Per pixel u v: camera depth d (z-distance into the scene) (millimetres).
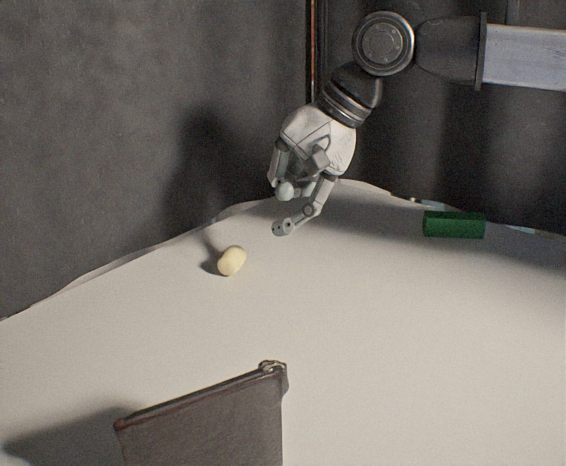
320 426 412
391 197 910
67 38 542
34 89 524
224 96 790
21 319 556
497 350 496
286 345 518
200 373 478
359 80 502
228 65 777
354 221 811
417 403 433
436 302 586
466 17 455
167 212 740
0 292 548
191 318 565
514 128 726
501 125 736
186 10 661
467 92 771
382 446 388
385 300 594
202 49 708
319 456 381
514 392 436
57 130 568
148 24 622
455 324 543
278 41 821
